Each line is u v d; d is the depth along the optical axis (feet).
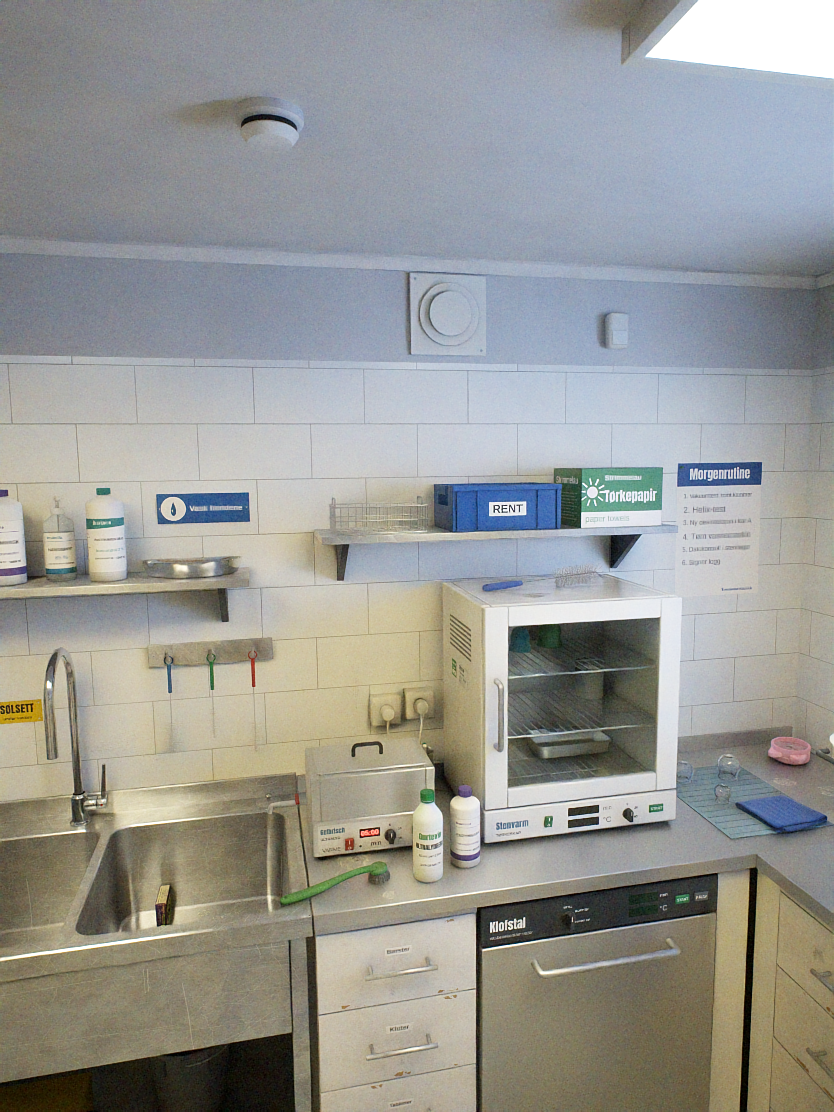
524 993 5.480
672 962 5.732
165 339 6.241
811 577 7.722
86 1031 4.789
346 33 3.142
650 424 7.280
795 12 2.805
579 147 4.308
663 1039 5.795
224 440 6.432
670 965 5.731
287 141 3.838
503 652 5.697
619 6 2.977
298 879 5.454
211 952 4.909
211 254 6.188
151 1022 4.875
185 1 2.913
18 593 5.543
